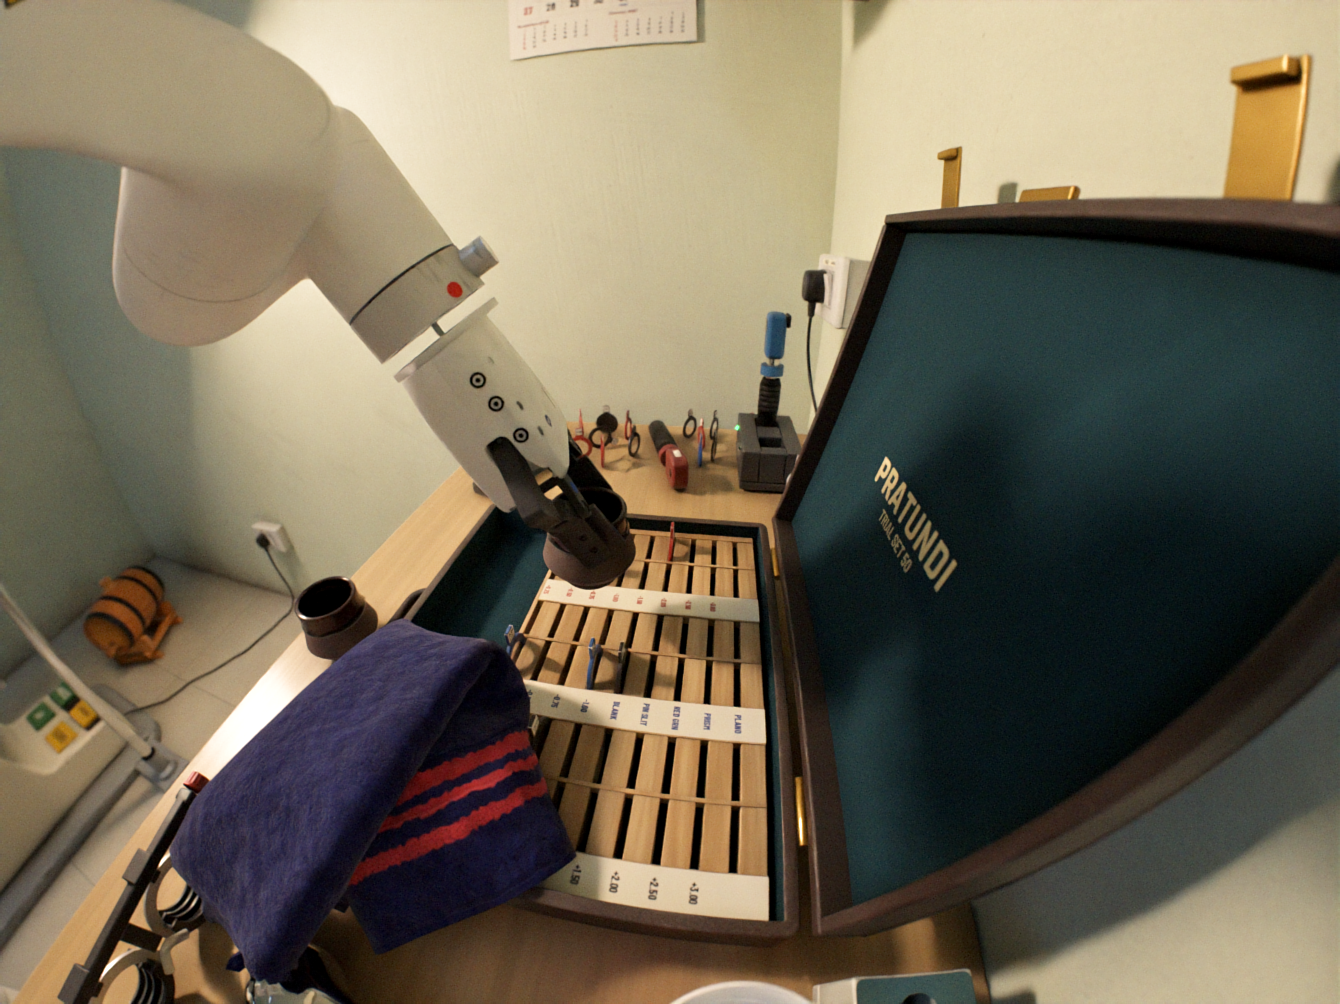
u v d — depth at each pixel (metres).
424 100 0.611
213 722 0.949
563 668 0.321
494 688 0.268
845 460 0.338
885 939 0.168
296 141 0.104
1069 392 0.128
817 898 0.159
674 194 0.648
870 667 0.223
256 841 0.150
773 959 0.169
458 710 0.249
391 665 0.249
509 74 0.579
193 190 0.089
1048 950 0.113
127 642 1.007
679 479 0.578
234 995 0.124
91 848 0.560
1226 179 0.061
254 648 1.205
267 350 0.915
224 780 0.170
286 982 0.116
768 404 0.616
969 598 0.162
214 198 0.095
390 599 0.420
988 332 0.183
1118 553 0.098
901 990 0.113
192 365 0.980
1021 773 0.107
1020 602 0.134
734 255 0.681
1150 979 0.065
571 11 0.514
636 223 0.681
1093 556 0.107
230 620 1.300
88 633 0.934
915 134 0.323
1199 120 0.081
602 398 0.847
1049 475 0.133
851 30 0.440
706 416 0.830
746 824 0.216
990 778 0.118
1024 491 0.145
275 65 0.095
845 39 0.469
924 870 0.127
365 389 0.924
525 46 0.549
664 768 0.250
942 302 0.230
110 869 0.156
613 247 0.706
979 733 0.132
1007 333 0.169
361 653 0.256
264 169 0.099
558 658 0.327
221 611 1.333
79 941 0.112
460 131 0.635
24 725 0.643
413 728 0.206
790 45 0.502
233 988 0.127
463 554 0.422
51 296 0.950
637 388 0.825
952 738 0.144
